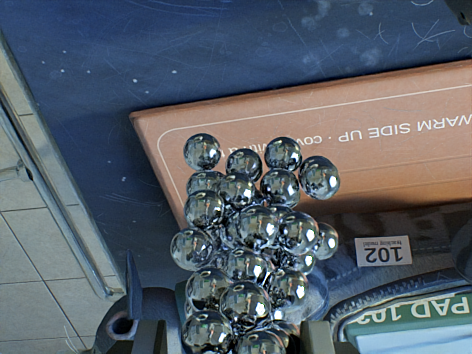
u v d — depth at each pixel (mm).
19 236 1884
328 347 172
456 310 480
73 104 513
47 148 1642
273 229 203
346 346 179
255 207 205
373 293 489
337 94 476
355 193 544
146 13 455
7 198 1775
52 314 2153
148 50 475
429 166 519
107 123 525
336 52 470
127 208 593
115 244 629
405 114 484
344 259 503
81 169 562
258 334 164
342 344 180
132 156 549
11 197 1772
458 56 468
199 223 213
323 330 179
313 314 458
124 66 486
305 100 480
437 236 502
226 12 451
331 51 469
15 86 1512
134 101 508
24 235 1880
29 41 474
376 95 474
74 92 505
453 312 480
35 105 571
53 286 2046
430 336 487
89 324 2185
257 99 486
